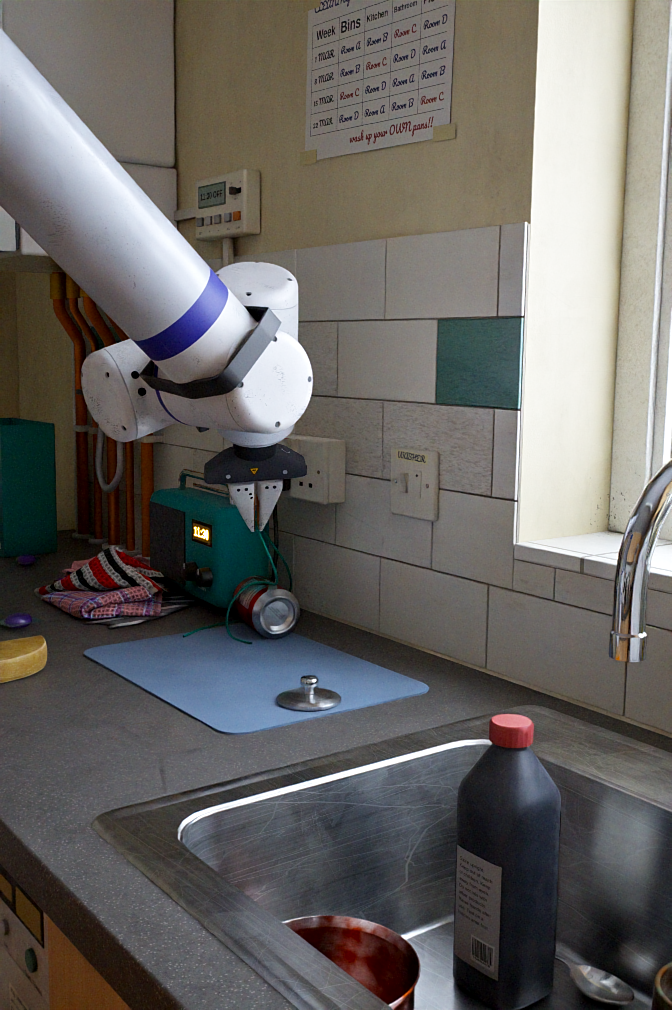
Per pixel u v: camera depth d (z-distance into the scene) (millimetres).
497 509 1246
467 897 913
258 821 914
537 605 1206
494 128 1218
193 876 774
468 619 1298
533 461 1231
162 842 826
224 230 1643
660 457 1262
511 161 1201
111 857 806
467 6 1238
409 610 1387
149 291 946
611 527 1315
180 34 1766
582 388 1264
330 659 1318
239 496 1355
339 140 1444
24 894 952
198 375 1003
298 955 675
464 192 1264
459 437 1289
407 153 1339
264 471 1336
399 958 871
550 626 1193
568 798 990
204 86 1718
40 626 1465
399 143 1347
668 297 1238
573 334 1244
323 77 1463
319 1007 619
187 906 733
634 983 932
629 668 1109
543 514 1251
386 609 1425
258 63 1590
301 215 1530
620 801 943
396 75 1342
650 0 1218
